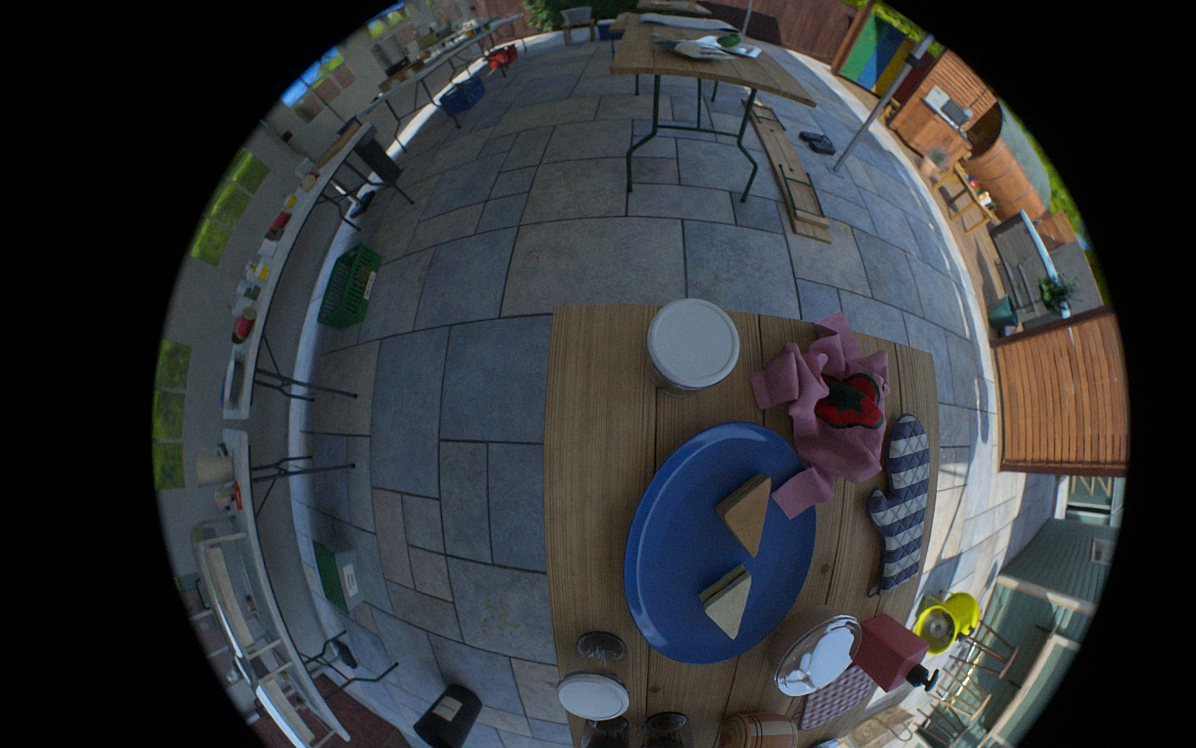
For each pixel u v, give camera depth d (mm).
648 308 332
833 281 1112
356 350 1085
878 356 289
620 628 317
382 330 1090
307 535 1037
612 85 1181
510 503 1064
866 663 260
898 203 1159
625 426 327
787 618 318
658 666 315
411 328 1090
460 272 1101
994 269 1178
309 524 1038
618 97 1170
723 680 314
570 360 329
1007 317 885
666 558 316
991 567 1053
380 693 985
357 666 982
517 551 1057
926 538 323
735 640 304
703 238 1113
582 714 217
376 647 1012
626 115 1156
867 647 274
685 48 321
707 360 231
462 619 1040
